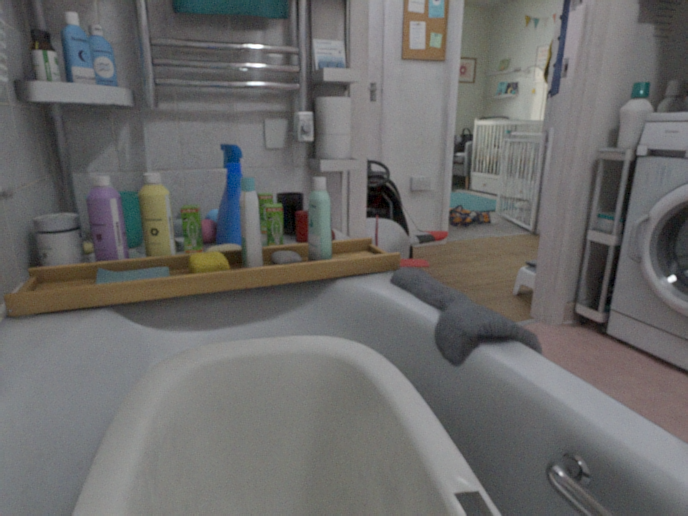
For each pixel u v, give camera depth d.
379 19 2.679
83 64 1.005
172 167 1.239
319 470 0.689
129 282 0.743
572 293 1.930
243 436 0.660
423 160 3.028
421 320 0.714
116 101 1.053
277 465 0.683
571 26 1.679
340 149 1.279
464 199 5.151
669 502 0.386
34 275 0.814
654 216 1.526
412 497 0.483
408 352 0.727
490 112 6.420
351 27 1.298
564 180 1.773
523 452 0.528
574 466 0.451
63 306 0.717
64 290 0.711
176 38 1.105
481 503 0.438
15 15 0.976
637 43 1.702
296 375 0.660
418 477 0.471
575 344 1.755
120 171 1.198
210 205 1.302
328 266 0.864
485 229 3.701
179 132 1.223
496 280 2.478
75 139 1.143
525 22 5.669
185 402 0.590
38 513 0.493
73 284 0.814
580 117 1.687
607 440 0.442
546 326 1.911
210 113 1.238
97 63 1.059
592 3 1.592
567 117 1.718
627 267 1.682
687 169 1.459
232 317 0.872
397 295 0.795
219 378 0.628
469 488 0.425
